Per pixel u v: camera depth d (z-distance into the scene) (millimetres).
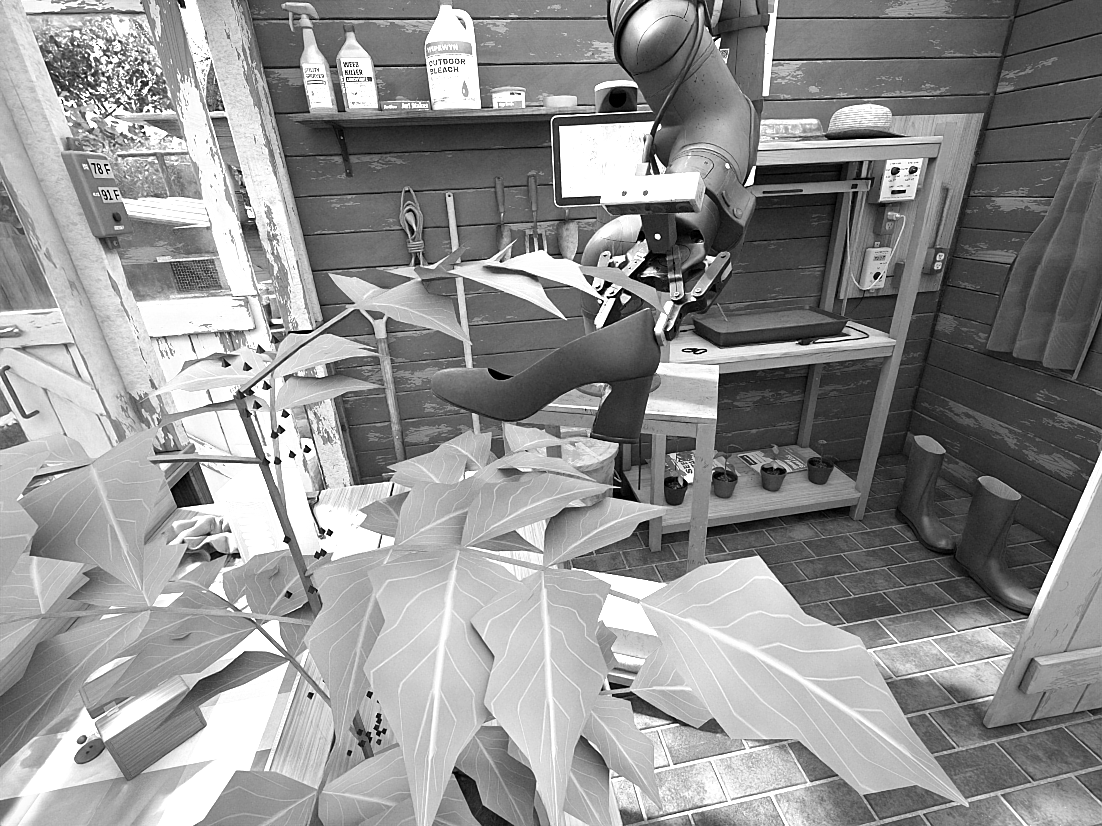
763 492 2167
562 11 1677
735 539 2112
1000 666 1523
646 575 1942
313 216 1785
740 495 2154
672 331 457
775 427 2485
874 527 2143
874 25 1856
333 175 1747
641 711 1444
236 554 745
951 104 2016
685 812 1212
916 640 1625
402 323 1982
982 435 2238
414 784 95
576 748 211
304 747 478
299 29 1578
